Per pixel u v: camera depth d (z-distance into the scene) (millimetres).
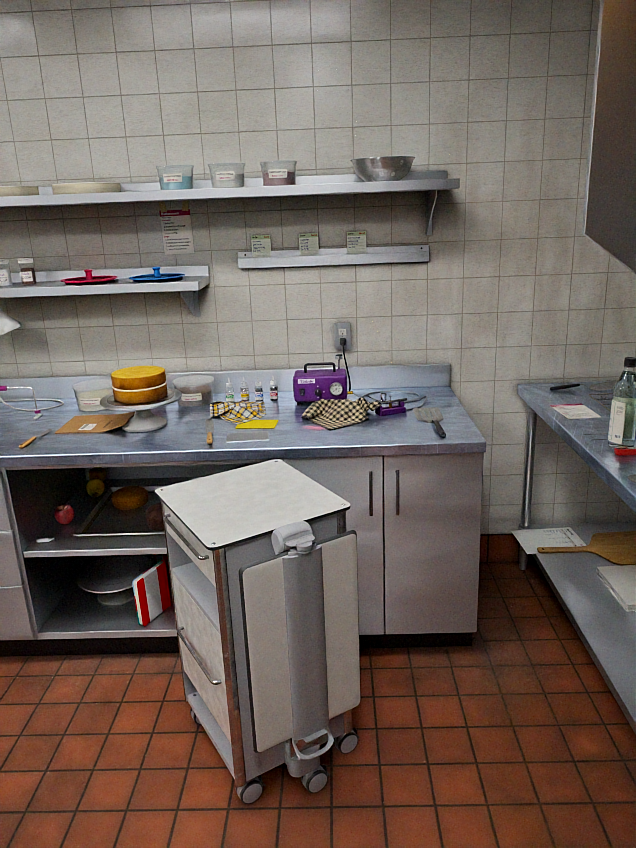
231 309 2883
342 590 1822
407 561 2434
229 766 1974
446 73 2589
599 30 1103
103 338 2930
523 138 2656
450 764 2089
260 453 2286
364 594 2479
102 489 2918
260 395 2803
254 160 2696
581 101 2612
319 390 2706
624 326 2880
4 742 2247
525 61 2572
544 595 2953
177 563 2121
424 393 2854
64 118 2659
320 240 2789
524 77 2589
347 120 2646
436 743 2172
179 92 2624
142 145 2685
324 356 2940
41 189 2730
